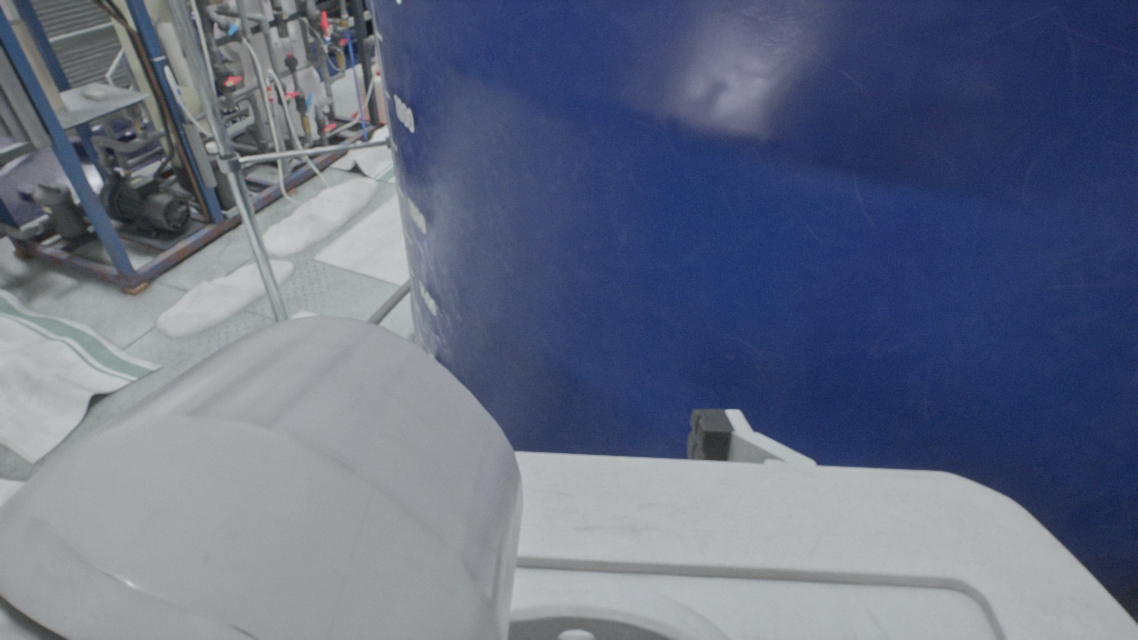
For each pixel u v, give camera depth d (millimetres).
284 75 2695
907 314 409
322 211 2570
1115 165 321
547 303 579
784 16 335
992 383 425
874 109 342
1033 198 336
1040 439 450
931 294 395
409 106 638
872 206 368
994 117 323
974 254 370
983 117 325
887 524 121
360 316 2132
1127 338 384
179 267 2313
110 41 10497
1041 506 500
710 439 176
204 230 2407
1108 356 395
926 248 378
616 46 397
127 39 2227
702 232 437
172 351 1963
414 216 732
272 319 2107
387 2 581
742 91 369
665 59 383
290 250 2403
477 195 581
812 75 345
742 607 102
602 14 392
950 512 126
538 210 523
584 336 568
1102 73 297
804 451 518
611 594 82
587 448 662
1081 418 431
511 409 731
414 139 658
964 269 378
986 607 103
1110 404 420
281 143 2586
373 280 2295
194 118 2385
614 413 603
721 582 108
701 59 370
